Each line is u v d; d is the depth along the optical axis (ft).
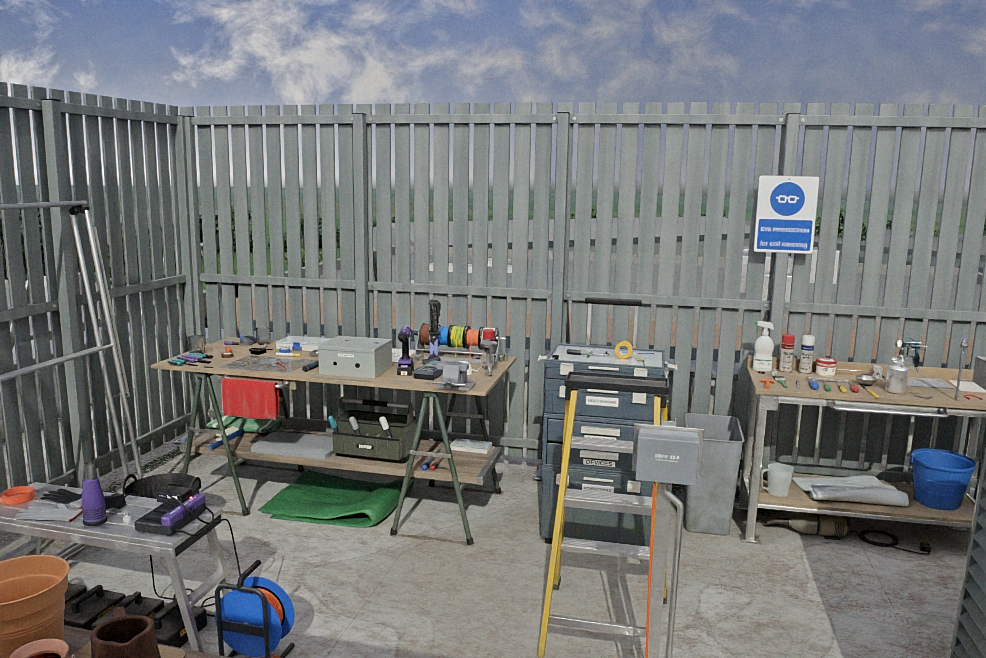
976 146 12.521
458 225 14.822
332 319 15.811
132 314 14.630
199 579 11.168
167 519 8.929
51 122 12.008
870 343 13.504
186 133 15.556
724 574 11.566
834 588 11.168
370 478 15.085
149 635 4.447
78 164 13.003
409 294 15.323
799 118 12.809
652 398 11.603
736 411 14.277
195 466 15.511
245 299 16.187
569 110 13.937
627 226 14.095
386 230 15.176
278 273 15.895
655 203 13.902
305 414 16.383
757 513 13.723
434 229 14.947
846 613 10.506
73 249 13.024
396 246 15.192
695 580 11.386
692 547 12.422
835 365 12.942
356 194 14.863
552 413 12.031
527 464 15.962
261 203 15.684
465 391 11.800
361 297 15.247
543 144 14.160
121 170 14.067
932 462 12.788
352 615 10.343
